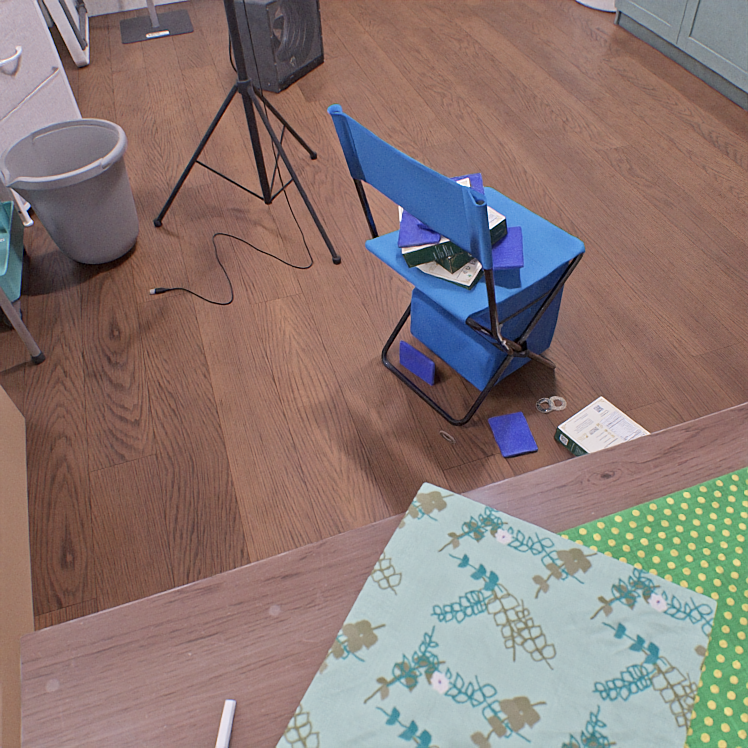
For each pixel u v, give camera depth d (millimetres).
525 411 1315
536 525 633
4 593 952
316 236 1700
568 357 1416
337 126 993
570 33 2603
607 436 1229
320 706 524
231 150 1982
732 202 1812
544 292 1197
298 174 1894
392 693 531
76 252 1538
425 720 517
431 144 2010
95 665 543
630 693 530
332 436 1272
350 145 1014
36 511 1158
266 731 512
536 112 2149
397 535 624
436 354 1349
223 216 1755
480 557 608
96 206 1455
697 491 658
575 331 1470
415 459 1236
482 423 1294
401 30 2607
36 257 1640
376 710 522
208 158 1951
